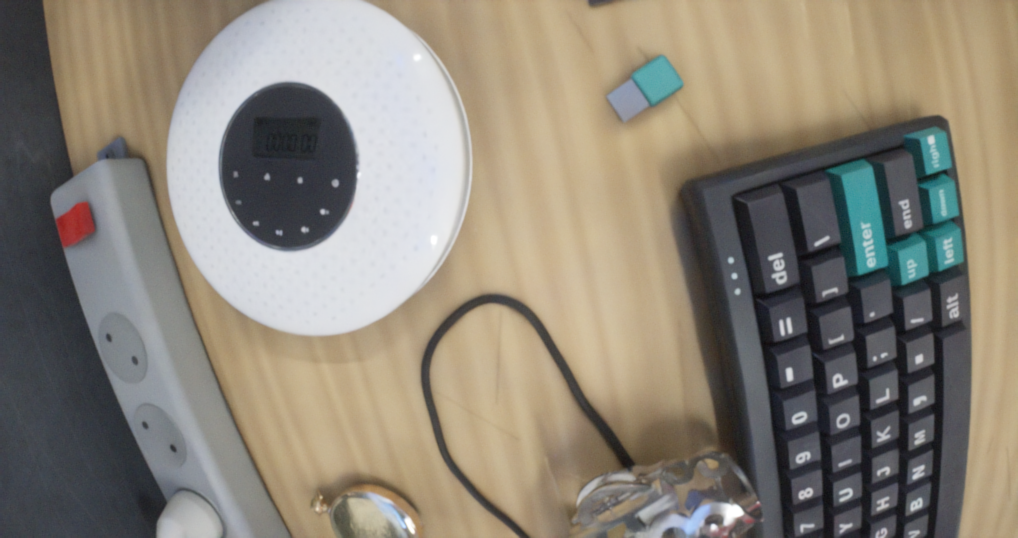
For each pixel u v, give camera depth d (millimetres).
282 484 256
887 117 165
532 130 191
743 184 162
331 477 247
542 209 198
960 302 154
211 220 194
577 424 216
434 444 231
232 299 202
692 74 176
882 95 163
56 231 226
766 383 179
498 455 226
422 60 168
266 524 245
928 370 164
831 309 162
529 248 202
